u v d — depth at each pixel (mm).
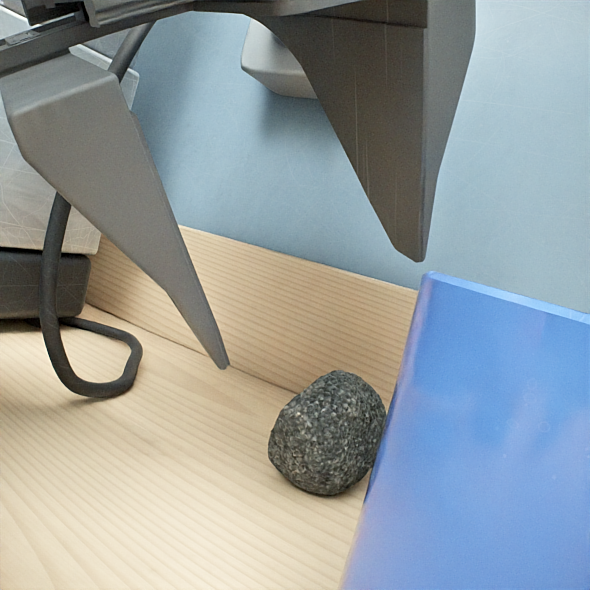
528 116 258
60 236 173
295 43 163
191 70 365
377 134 146
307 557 145
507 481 80
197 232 342
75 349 278
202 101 359
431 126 129
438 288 101
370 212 299
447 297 96
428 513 91
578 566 75
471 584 83
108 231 96
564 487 75
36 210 262
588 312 243
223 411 249
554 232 252
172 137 371
